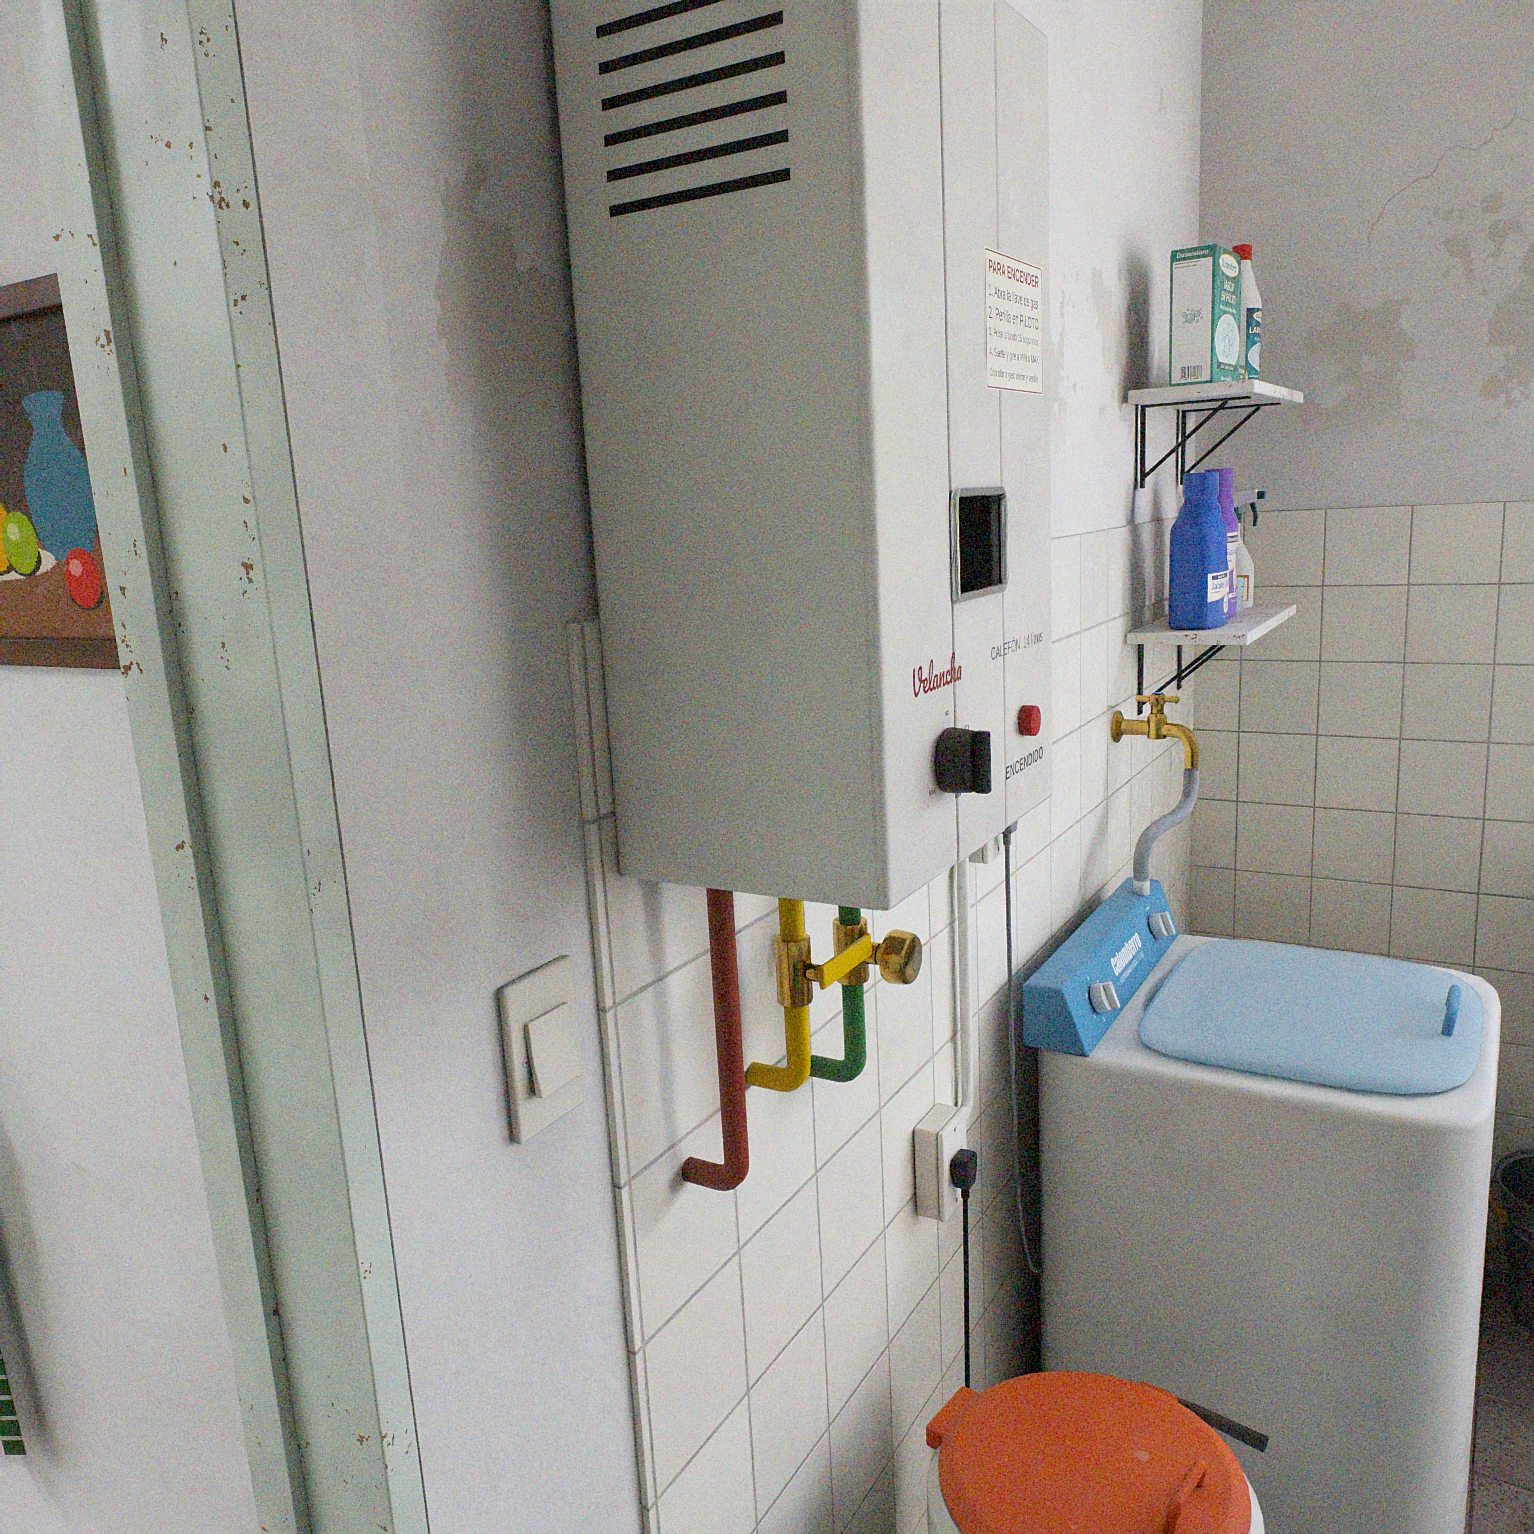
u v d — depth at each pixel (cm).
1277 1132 154.3
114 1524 127.4
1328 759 253.0
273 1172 80.2
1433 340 229.7
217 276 65.8
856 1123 135.7
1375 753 248.2
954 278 87.2
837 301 77.3
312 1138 77.3
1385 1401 154.4
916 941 117.4
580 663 91.1
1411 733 244.2
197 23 63.4
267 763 72.0
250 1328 83.5
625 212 83.8
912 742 85.9
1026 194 98.1
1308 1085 155.4
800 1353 127.7
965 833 95.4
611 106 82.7
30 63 70.2
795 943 108.8
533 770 88.6
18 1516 139.5
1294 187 236.2
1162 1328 167.8
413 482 77.5
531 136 84.5
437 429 78.9
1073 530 190.3
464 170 79.5
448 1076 83.3
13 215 91.6
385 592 76.1
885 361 78.8
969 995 157.0
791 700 84.9
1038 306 101.9
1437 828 245.2
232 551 69.8
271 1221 81.5
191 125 64.5
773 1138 120.1
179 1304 111.5
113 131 67.7
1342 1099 151.5
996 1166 175.5
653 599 89.1
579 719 91.7
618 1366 101.9
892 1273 146.6
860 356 77.3
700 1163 106.2
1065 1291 175.8
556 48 84.0
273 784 72.1
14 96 88.7
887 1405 147.7
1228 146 240.5
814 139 75.9
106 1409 123.0
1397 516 237.8
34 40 69.6
